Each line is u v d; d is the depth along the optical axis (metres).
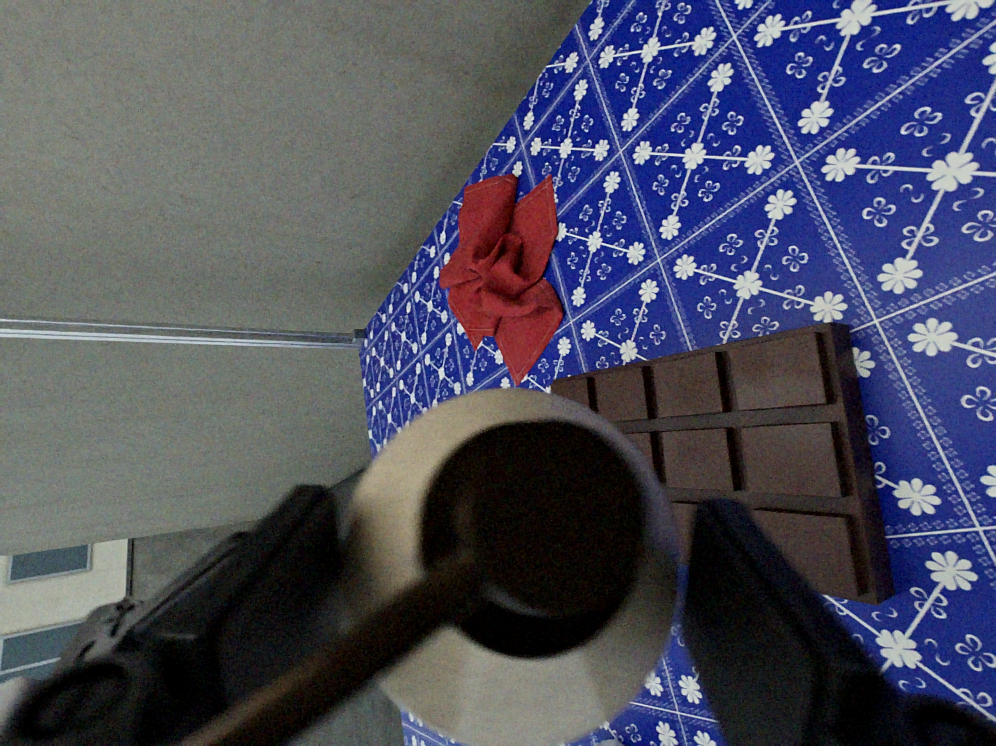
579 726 0.082
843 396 0.299
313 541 0.082
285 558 0.072
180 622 0.057
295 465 3.216
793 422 0.322
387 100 0.690
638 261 0.468
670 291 0.437
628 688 0.085
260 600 0.065
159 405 1.685
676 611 0.091
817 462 0.302
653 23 0.456
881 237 0.306
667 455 0.394
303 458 3.041
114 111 0.631
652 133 0.455
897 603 0.297
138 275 0.969
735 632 0.072
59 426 1.701
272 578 0.068
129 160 0.707
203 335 0.989
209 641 0.058
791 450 0.315
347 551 0.092
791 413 0.323
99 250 0.878
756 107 0.373
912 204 0.293
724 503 0.086
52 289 0.961
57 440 1.841
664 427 0.408
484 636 0.060
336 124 0.713
